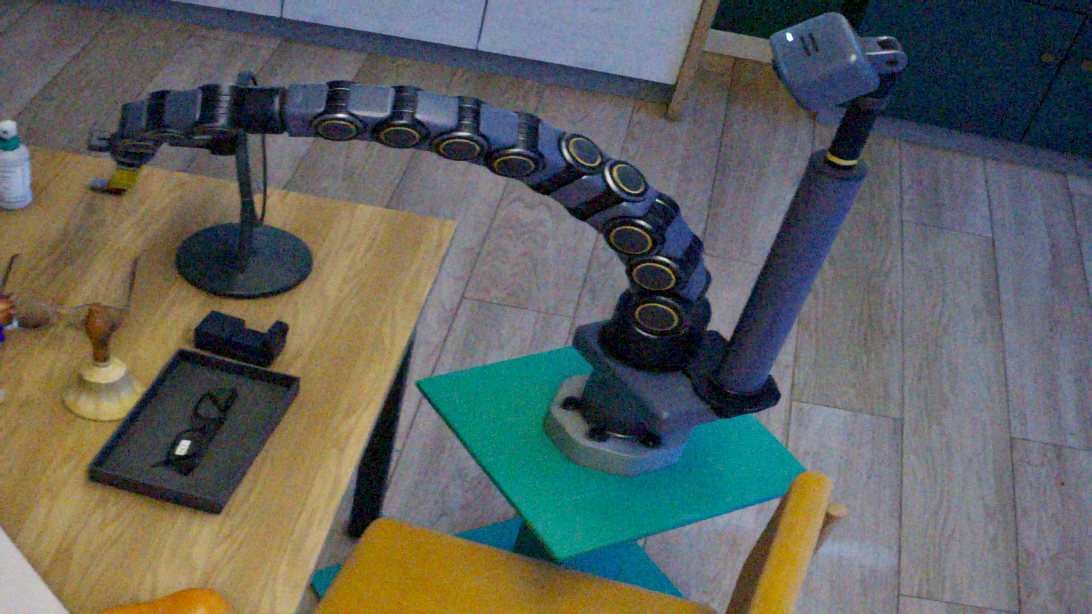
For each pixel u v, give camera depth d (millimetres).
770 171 3287
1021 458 2639
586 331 1637
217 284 1639
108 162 1815
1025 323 2970
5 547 1305
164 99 1400
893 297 2977
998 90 3268
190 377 1528
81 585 1296
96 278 1637
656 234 1474
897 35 3200
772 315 1467
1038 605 2353
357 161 3097
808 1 3545
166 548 1347
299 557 1362
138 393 1487
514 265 2887
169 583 1314
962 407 2732
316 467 1457
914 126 3454
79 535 1342
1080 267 3165
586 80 3438
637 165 3231
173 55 3347
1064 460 2650
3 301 1382
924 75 3271
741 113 3474
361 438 1498
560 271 2892
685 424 1570
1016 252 3174
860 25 3196
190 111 1381
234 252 1673
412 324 1650
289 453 1467
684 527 2396
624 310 1567
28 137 3012
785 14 3586
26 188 1699
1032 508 2537
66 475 1399
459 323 2727
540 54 3337
